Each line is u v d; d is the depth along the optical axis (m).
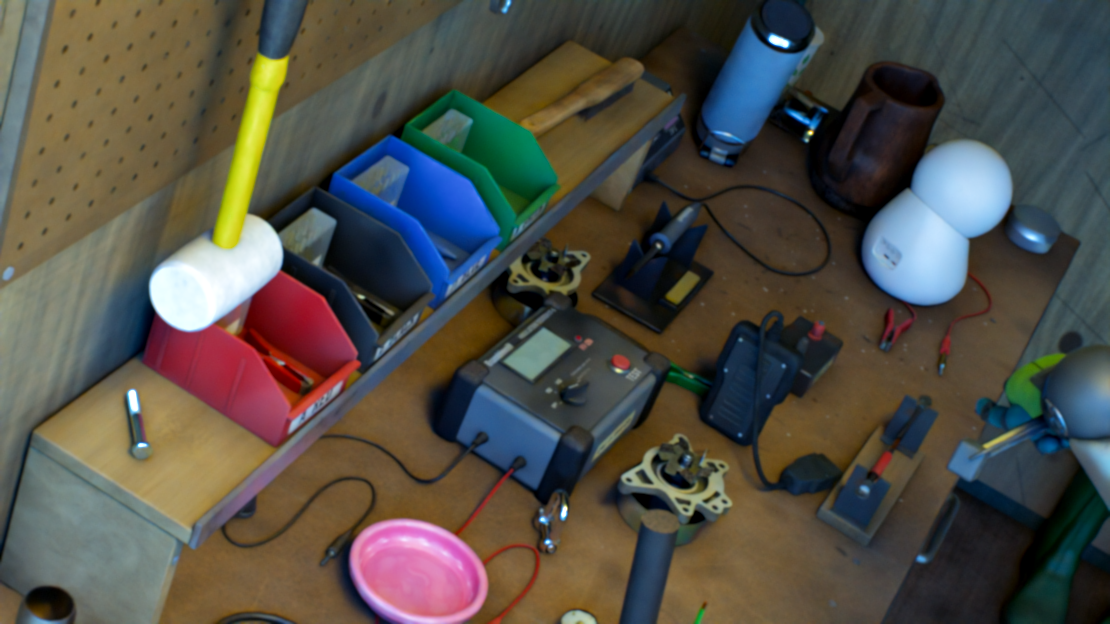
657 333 2.187
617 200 2.355
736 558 1.924
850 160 2.490
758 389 1.996
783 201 2.520
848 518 2.008
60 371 1.503
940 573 3.529
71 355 1.506
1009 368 2.379
